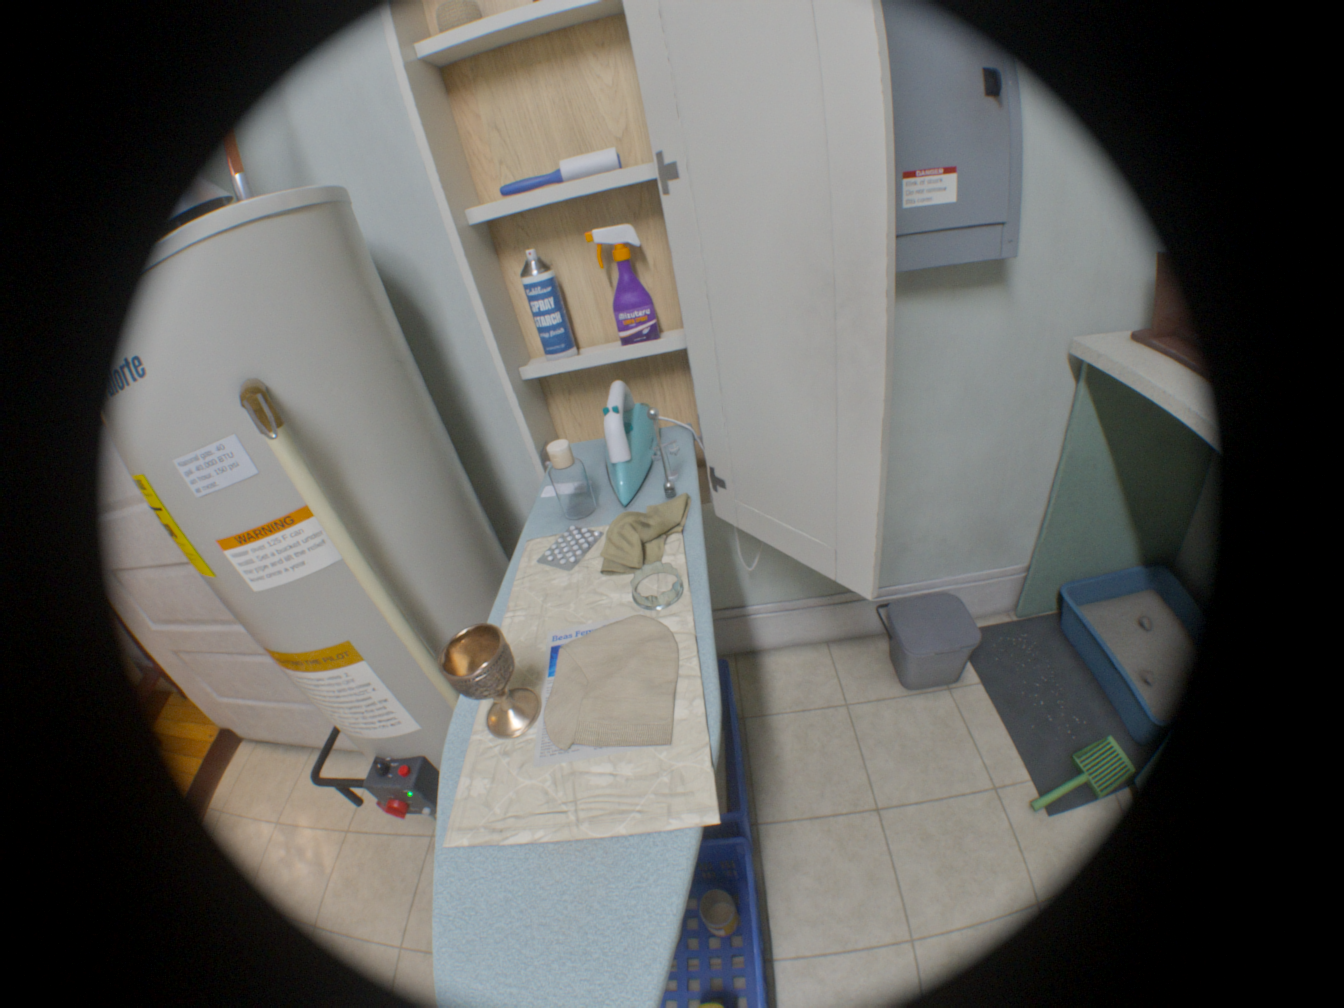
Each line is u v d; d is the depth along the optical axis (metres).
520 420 0.972
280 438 0.557
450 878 0.389
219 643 1.248
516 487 1.264
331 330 0.635
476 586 0.924
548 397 1.116
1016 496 1.259
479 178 0.868
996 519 1.303
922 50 0.661
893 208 0.480
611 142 0.837
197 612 1.182
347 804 1.368
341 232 0.652
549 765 0.467
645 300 0.932
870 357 0.578
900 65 0.679
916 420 1.143
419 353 1.067
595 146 0.840
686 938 0.961
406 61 0.644
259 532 0.634
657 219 0.910
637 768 0.449
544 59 0.759
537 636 0.615
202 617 1.192
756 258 0.646
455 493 0.887
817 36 0.428
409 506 0.776
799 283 0.612
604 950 0.328
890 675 1.409
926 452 1.190
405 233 0.927
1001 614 1.487
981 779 1.107
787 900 0.996
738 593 1.466
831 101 0.457
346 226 0.668
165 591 1.151
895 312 1.005
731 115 0.561
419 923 1.061
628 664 0.534
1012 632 1.419
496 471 1.237
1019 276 0.949
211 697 1.465
